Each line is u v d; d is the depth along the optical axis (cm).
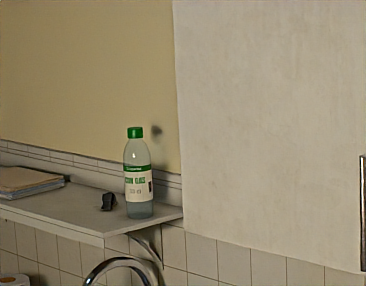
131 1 231.8
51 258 272.3
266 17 159.2
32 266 280.2
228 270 221.3
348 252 154.6
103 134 247.5
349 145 151.1
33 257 279.0
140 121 236.3
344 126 151.3
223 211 173.7
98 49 243.6
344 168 152.6
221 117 170.3
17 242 283.9
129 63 235.9
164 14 224.2
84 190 248.8
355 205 152.1
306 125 156.8
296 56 156.0
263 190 165.9
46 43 259.1
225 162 171.4
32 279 281.4
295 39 155.5
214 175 173.9
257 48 161.7
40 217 227.7
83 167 254.5
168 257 235.7
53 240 270.1
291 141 159.6
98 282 258.1
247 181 168.3
